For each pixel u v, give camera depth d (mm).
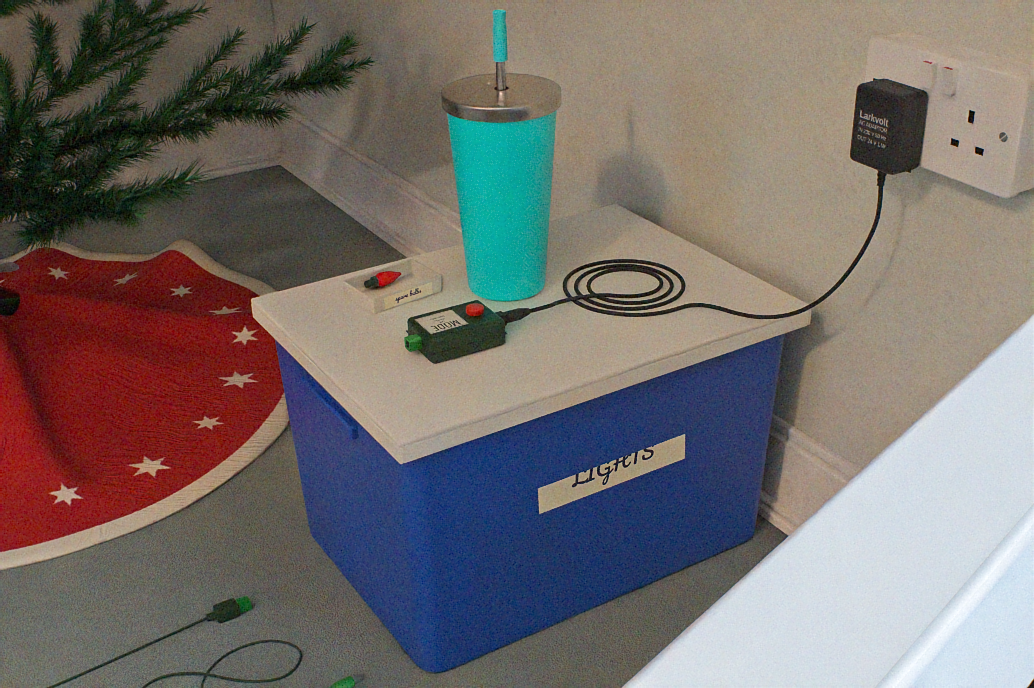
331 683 1074
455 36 1600
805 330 1180
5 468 1343
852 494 156
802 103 1105
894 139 939
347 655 1104
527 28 1452
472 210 1097
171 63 2052
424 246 1805
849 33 1038
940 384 1054
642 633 1121
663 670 129
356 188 1960
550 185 1108
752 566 1201
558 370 1024
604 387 1023
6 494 1316
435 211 1758
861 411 1144
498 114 1038
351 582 1177
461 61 1603
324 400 1063
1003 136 893
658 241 1246
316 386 1083
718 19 1170
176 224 1967
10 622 1151
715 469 1156
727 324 1089
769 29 1116
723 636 134
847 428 1166
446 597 1041
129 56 1575
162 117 1420
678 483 1136
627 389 1050
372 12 1785
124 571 1213
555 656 1098
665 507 1141
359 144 1944
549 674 1078
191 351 1578
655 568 1171
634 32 1283
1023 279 954
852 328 1126
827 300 1144
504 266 1115
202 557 1230
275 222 1966
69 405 1434
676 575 1191
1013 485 157
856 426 1155
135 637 1130
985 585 141
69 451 1376
